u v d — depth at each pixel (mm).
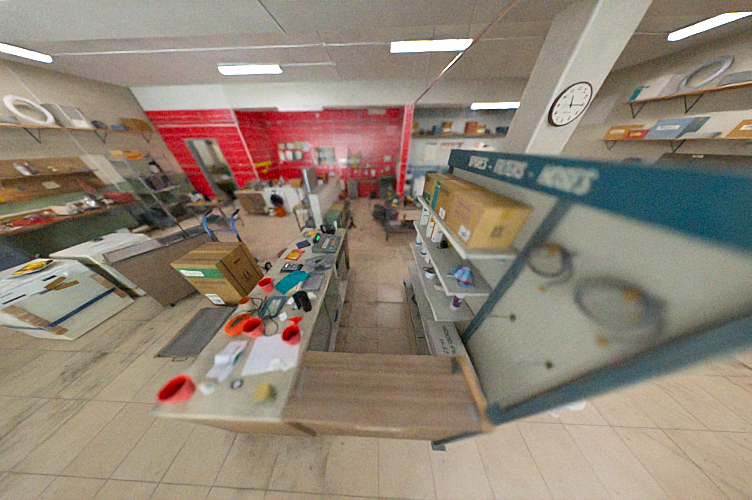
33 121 2866
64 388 1559
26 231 2677
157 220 4430
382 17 1263
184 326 1950
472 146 5792
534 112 1428
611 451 1207
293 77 3638
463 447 1231
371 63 3047
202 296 2490
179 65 3027
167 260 2121
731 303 347
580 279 601
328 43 2423
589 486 1086
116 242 2258
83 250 2093
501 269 975
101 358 1776
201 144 5843
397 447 1234
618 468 1144
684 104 2703
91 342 1925
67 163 3294
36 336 1936
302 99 4122
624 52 2780
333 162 6248
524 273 826
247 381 835
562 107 1314
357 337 1937
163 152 4799
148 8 1153
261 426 886
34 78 2977
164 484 1110
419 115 5333
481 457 1191
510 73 3577
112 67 3070
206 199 3957
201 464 1178
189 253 1985
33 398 1499
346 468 1157
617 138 3280
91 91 3574
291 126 5637
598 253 554
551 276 648
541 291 741
